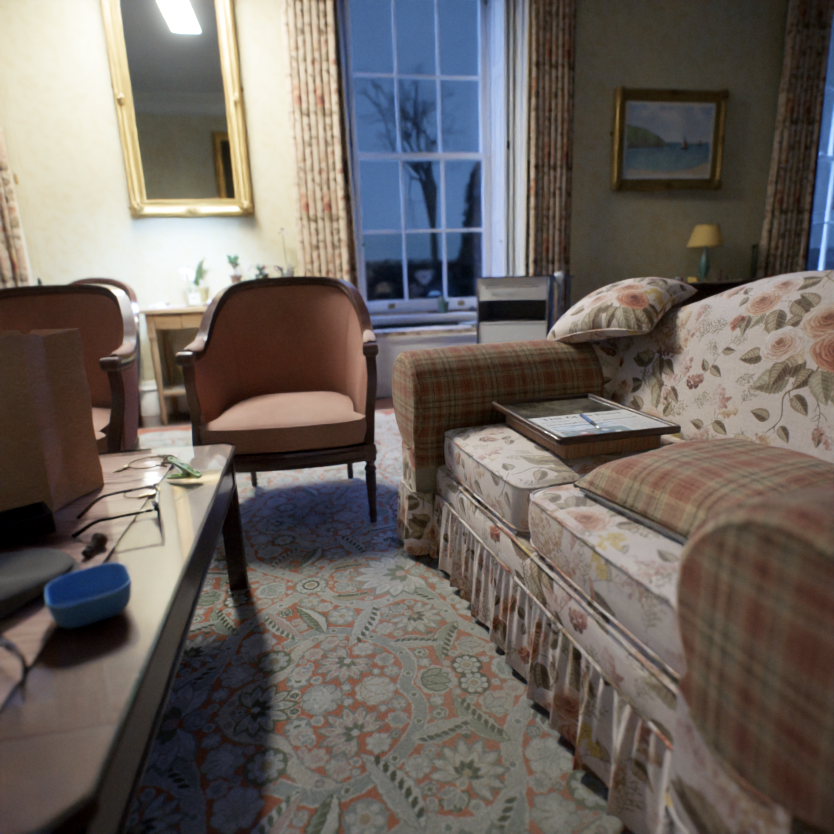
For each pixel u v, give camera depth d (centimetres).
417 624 144.6
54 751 54.4
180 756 106.5
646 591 82.3
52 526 102.1
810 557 48.2
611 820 90.9
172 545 97.3
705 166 443.6
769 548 52.0
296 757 105.3
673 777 68.7
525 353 178.0
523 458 135.9
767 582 52.4
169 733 112.1
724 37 426.2
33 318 226.1
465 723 111.8
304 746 107.7
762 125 447.8
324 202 379.9
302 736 110.1
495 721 112.1
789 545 50.0
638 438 135.7
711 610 59.5
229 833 91.1
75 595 78.6
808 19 417.4
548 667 110.2
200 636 143.0
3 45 340.9
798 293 129.1
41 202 362.8
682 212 450.7
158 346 395.8
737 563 55.6
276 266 399.5
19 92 347.7
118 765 58.3
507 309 372.4
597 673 93.8
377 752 105.7
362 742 108.2
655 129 429.1
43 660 68.0
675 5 413.9
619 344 189.4
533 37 381.9
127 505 114.2
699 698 62.8
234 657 134.4
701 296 420.7
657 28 415.0
